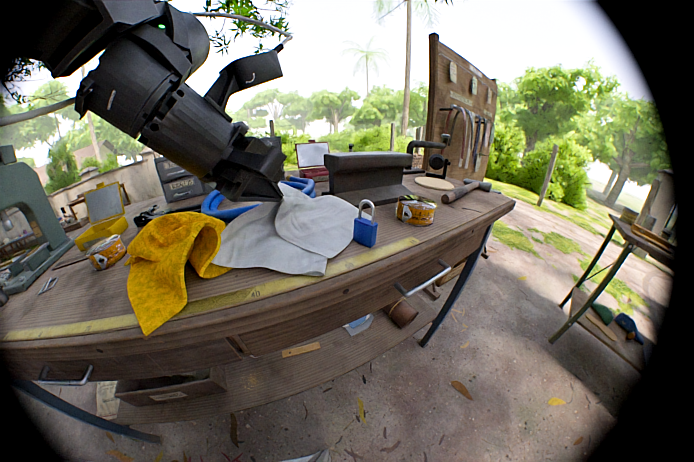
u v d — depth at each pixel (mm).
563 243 1343
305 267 181
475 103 836
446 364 663
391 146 5088
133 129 74
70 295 113
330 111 16183
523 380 455
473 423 393
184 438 370
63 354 63
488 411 410
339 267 187
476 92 769
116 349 94
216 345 176
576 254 1115
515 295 921
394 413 517
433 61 633
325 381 501
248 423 487
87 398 312
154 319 114
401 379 646
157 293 140
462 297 1015
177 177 414
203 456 330
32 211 124
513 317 781
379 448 402
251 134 5357
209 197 346
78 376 96
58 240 190
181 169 410
